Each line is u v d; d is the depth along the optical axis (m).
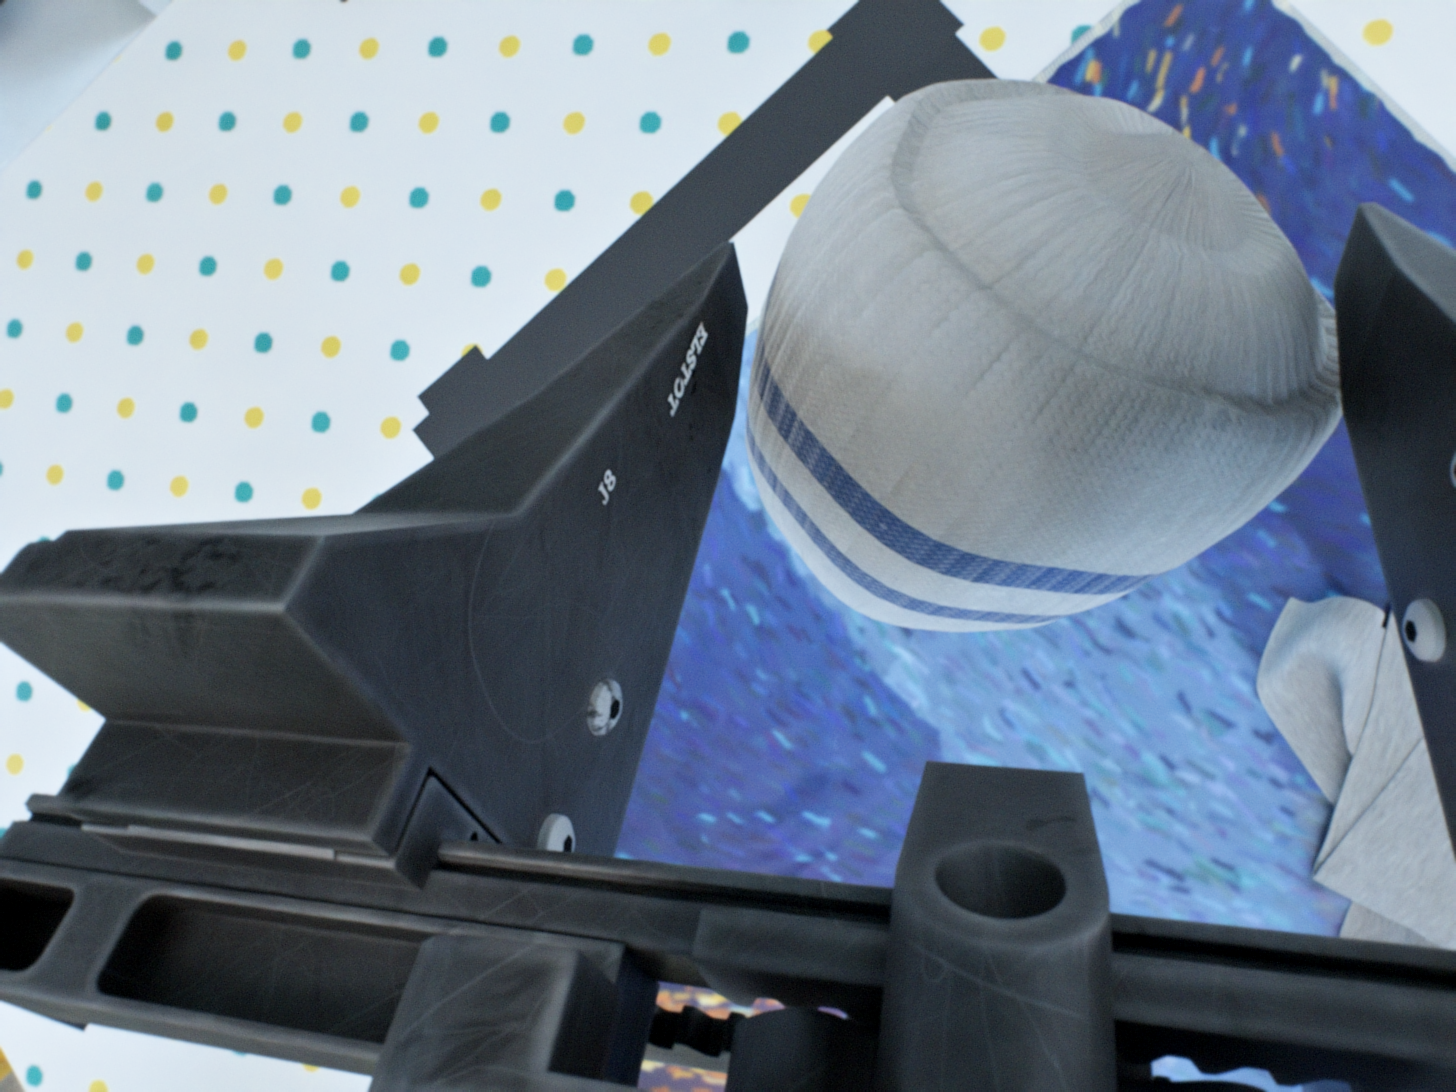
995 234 0.097
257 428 0.449
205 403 0.456
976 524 0.108
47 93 0.921
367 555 0.067
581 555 0.094
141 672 0.072
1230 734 0.358
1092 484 0.103
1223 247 0.102
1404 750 0.336
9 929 0.087
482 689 0.082
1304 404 0.105
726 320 0.120
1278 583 0.358
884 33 0.401
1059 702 0.370
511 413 0.097
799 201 0.404
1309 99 0.366
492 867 0.077
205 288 0.460
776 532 0.397
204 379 0.457
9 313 0.482
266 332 0.452
